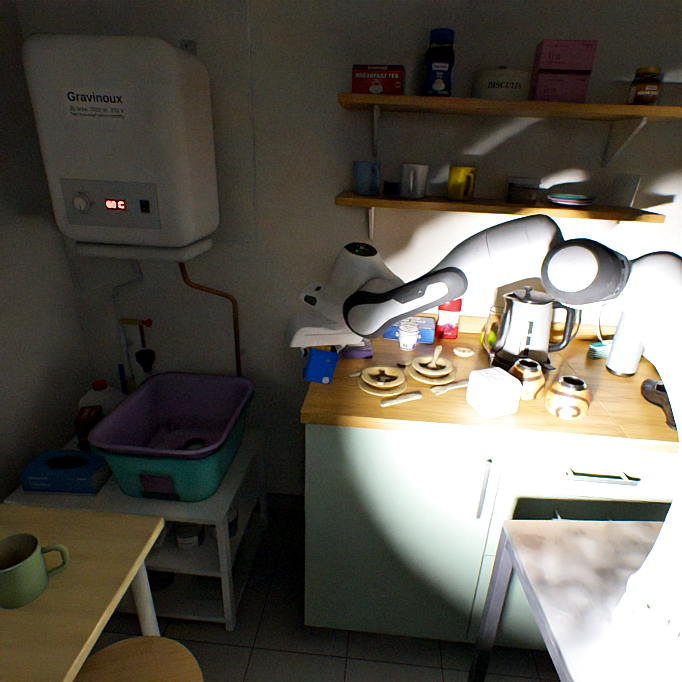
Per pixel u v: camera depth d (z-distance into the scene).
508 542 0.884
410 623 1.351
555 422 1.068
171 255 1.286
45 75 1.090
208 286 1.612
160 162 1.148
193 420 1.658
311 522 1.229
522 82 1.151
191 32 1.314
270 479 1.925
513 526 0.895
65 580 0.806
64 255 1.593
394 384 1.137
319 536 1.246
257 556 1.738
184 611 1.462
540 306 1.237
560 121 1.327
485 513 1.171
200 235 1.322
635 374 1.331
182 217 1.215
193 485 1.292
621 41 1.241
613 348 1.303
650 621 0.712
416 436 1.097
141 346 1.726
